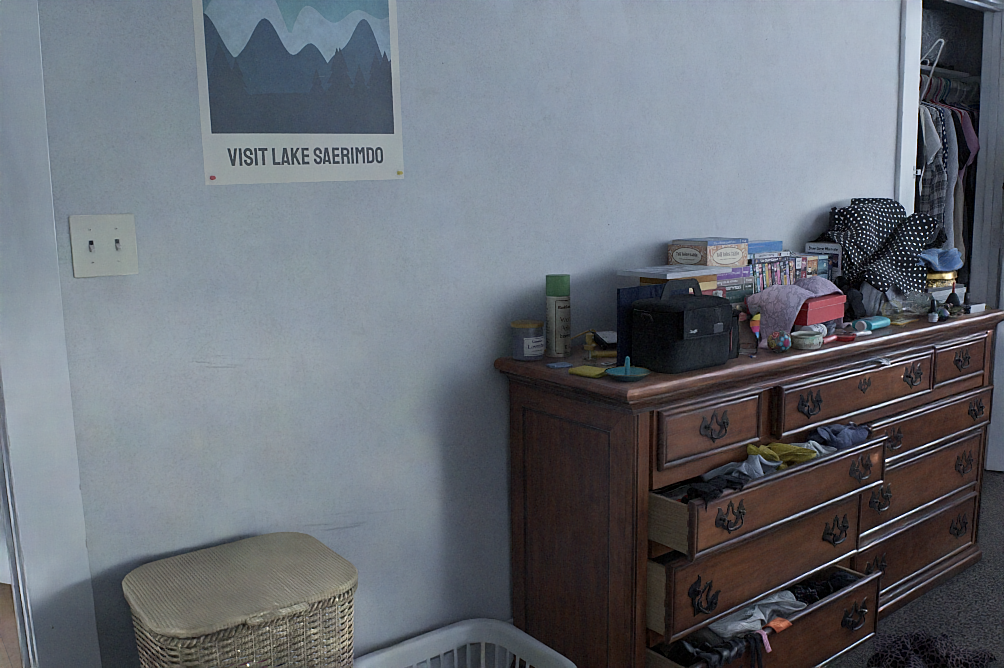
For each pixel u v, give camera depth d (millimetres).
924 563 2729
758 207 2731
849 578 2313
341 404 1933
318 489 1923
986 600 2686
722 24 2533
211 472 1771
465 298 2100
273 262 1798
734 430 2045
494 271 2142
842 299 2412
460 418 2133
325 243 1863
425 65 1957
